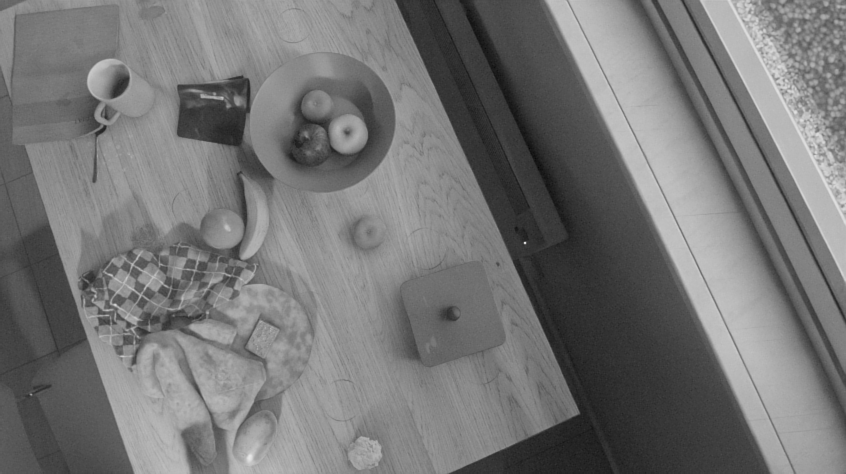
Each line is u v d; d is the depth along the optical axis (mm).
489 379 975
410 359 978
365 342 981
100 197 1011
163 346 903
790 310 718
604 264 1061
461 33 1192
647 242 843
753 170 697
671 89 758
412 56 1056
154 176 1017
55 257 1728
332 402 966
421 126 1037
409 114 1040
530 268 1592
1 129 1784
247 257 974
